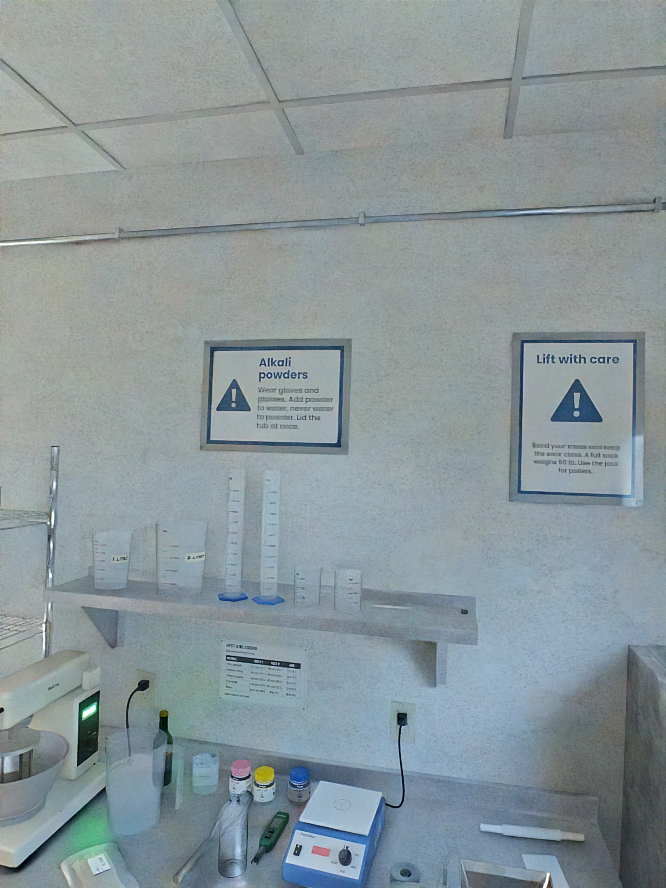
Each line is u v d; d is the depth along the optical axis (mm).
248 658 1658
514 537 1520
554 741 1479
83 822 1357
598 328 1496
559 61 1256
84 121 1550
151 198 1787
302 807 1457
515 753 1498
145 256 1783
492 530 1533
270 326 1687
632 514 1461
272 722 1640
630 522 1461
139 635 1738
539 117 1469
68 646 1788
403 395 1597
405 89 1372
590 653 1469
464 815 1442
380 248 1627
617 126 1491
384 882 1198
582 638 1475
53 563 1733
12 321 1878
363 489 1610
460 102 1421
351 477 1619
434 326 1586
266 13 1148
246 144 1651
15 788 1223
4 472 1862
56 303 1845
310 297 1665
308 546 1637
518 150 1556
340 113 1487
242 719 1659
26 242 1853
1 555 1853
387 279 1619
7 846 1182
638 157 1490
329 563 1623
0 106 1483
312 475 1643
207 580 1675
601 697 1459
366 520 1605
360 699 1589
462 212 1559
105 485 1781
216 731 1674
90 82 1381
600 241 1503
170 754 1539
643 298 1475
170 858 1247
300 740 1620
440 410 1574
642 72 1268
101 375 1799
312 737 1613
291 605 1496
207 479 1710
